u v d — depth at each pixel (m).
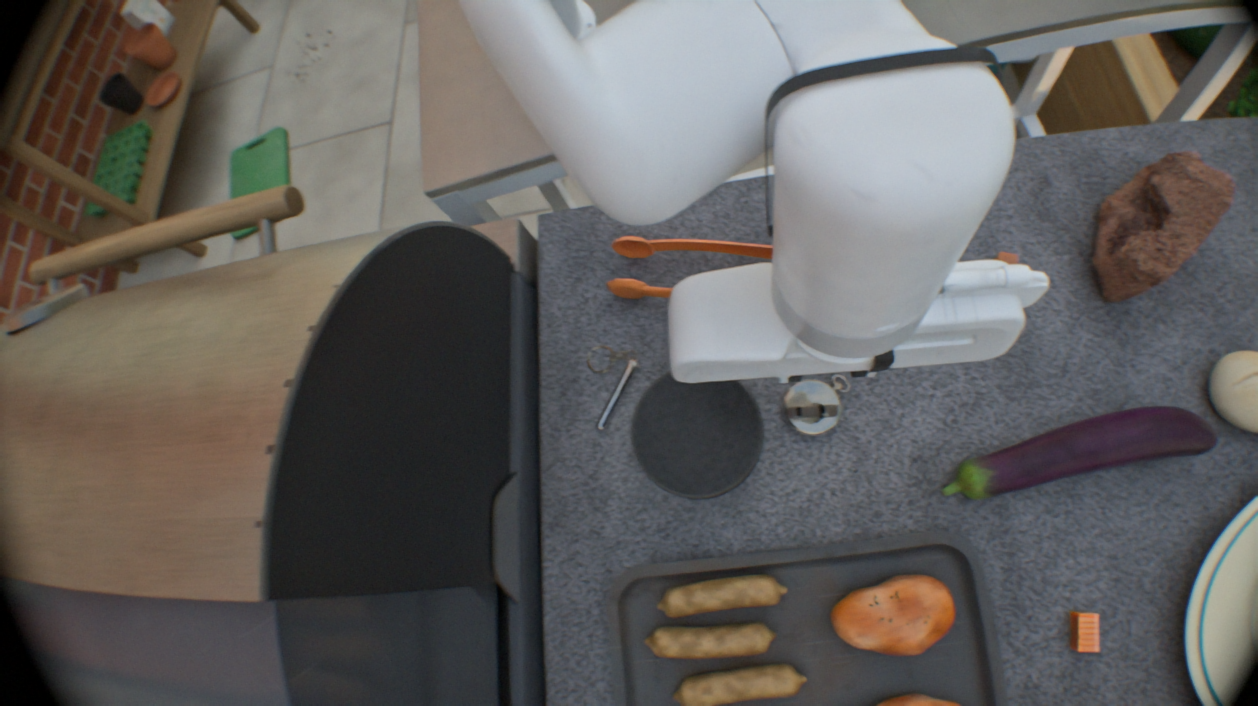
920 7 0.631
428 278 0.420
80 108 1.891
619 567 0.509
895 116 0.169
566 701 0.485
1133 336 0.475
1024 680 0.420
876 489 0.486
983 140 0.163
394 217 1.818
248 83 2.190
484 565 0.446
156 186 1.780
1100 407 0.466
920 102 0.169
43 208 1.744
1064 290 0.499
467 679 0.414
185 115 2.230
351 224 1.848
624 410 0.550
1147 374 0.464
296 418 0.278
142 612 0.273
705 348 0.315
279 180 1.942
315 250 0.389
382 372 0.353
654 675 0.476
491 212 0.800
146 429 0.286
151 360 0.317
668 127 0.197
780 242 0.230
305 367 0.289
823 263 0.207
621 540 0.516
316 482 0.286
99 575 0.261
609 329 0.577
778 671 0.437
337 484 0.301
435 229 0.439
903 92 0.171
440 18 0.779
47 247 1.757
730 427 0.458
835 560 0.471
